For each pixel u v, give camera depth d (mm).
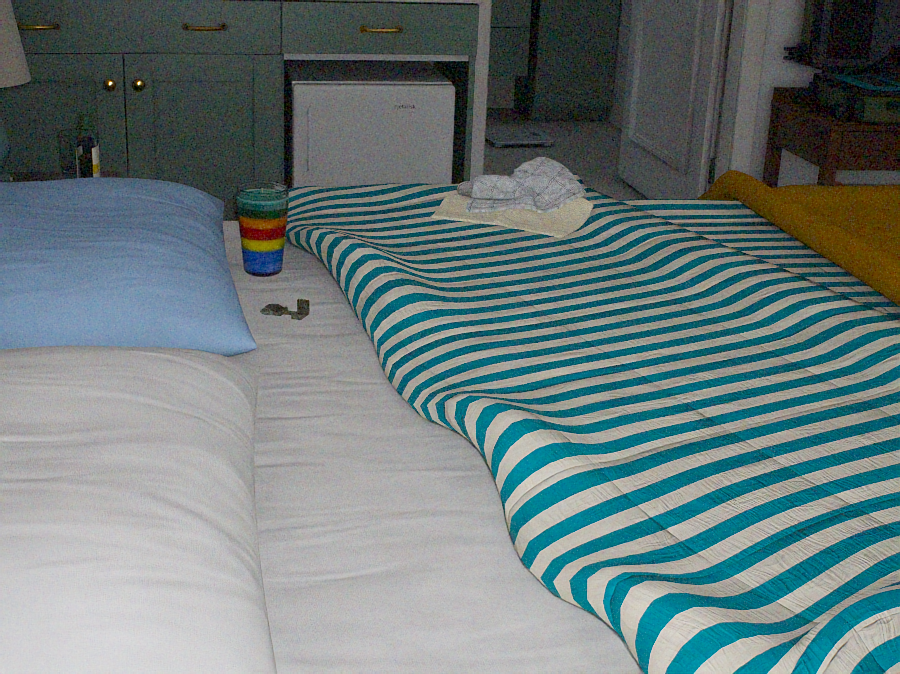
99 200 1879
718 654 945
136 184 1971
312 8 3279
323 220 2106
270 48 3294
